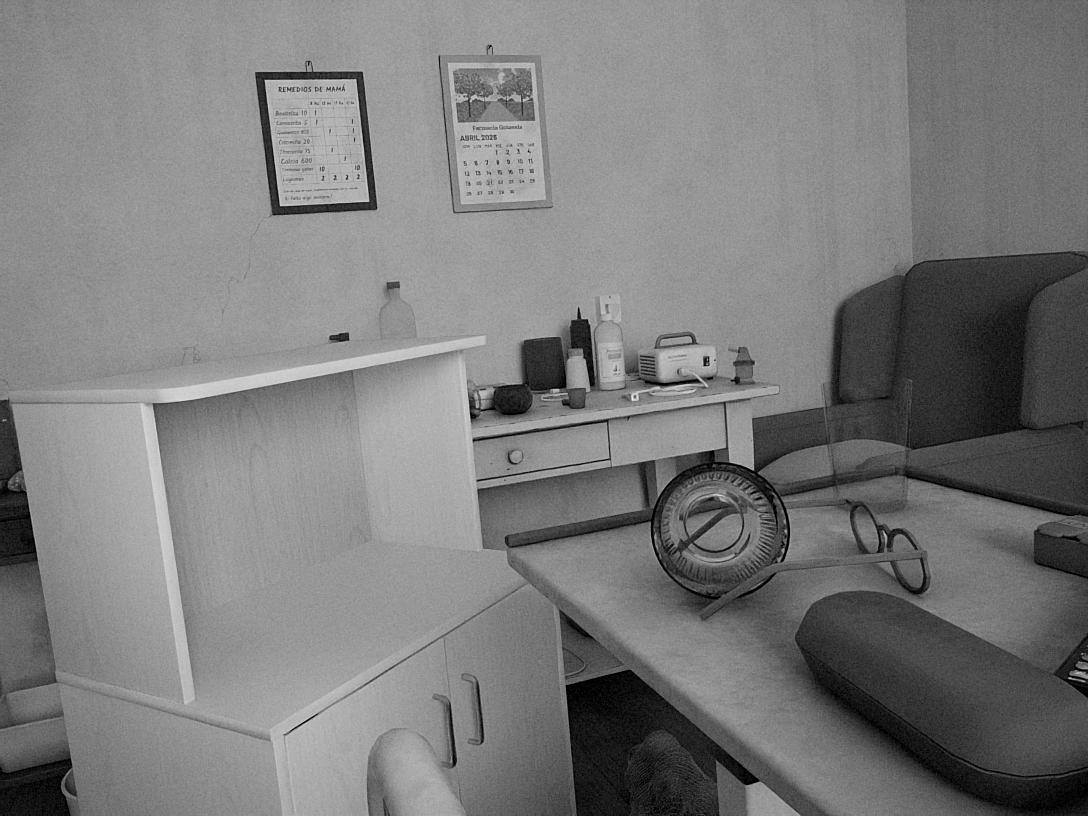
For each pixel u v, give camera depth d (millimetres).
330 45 2236
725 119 2637
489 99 2371
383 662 1111
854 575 598
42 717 1953
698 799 1663
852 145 2799
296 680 1073
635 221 2569
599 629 558
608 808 1791
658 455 2077
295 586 1424
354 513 1612
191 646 1209
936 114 2756
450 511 1543
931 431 2588
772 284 2748
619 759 1967
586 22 2460
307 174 2231
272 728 961
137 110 2101
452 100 2337
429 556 1522
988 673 367
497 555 1495
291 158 2214
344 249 2296
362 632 1207
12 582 2107
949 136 2720
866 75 2792
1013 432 2127
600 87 2493
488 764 1303
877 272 2880
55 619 1148
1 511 1677
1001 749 331
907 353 2693
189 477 1318
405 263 2353
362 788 1079
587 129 2492
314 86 2216
